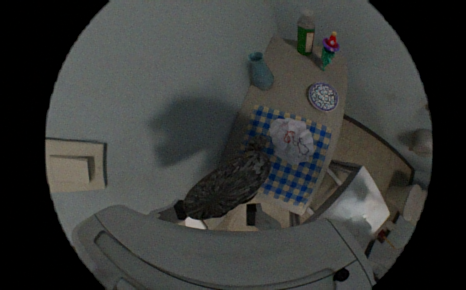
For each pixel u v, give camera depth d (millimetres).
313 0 120
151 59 99
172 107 170
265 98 355
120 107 92
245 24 202
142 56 85
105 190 89
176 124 192
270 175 339
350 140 825
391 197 431
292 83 324
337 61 256
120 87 81
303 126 309
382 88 248
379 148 655
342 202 291
